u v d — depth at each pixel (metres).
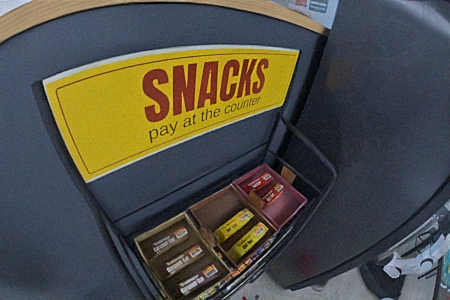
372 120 0.413
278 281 1.144
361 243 0.544
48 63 0.120
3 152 0.111
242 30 0.278
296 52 0.375
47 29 0.096
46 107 0.125
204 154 0.428
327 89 0.491
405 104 0.317
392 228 0.427
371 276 1.053
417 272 0.719
